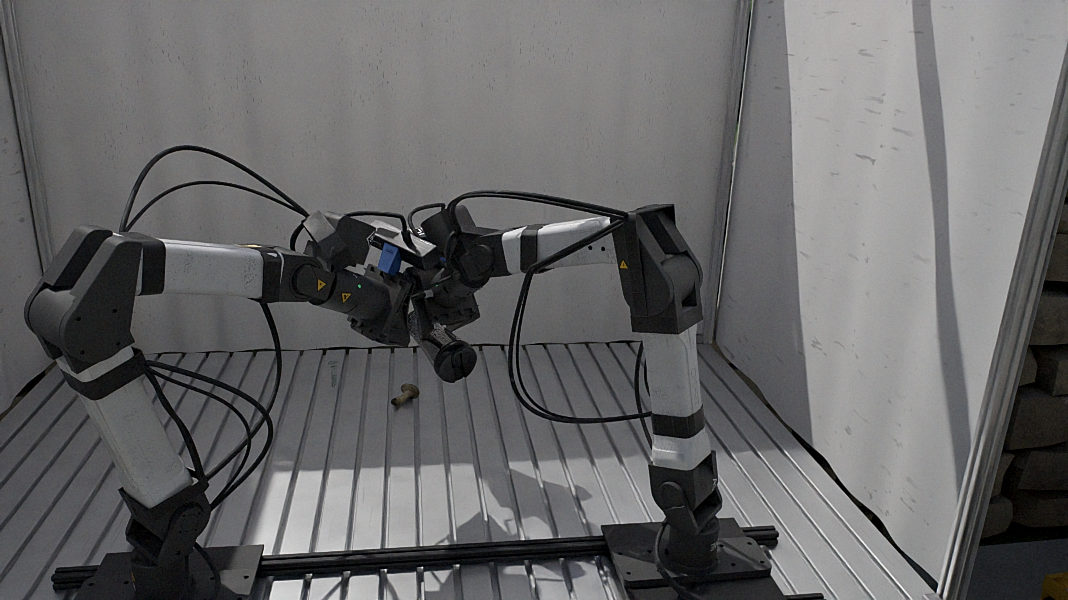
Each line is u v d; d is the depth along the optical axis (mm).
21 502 1215
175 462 919
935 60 1079
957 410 1050
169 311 1707
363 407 1550
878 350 1219
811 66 1405
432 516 1204
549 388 1628
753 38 1648
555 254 1019
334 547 1127
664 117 1714
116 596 967
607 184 1748
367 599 1030
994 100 968
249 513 1199
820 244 1389
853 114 1286
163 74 1552
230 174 1635
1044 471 2358
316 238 1030
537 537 1164
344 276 1057
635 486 1302
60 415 1468
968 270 1020
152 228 1647
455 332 1807
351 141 1641
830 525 1216
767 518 1227
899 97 1156
